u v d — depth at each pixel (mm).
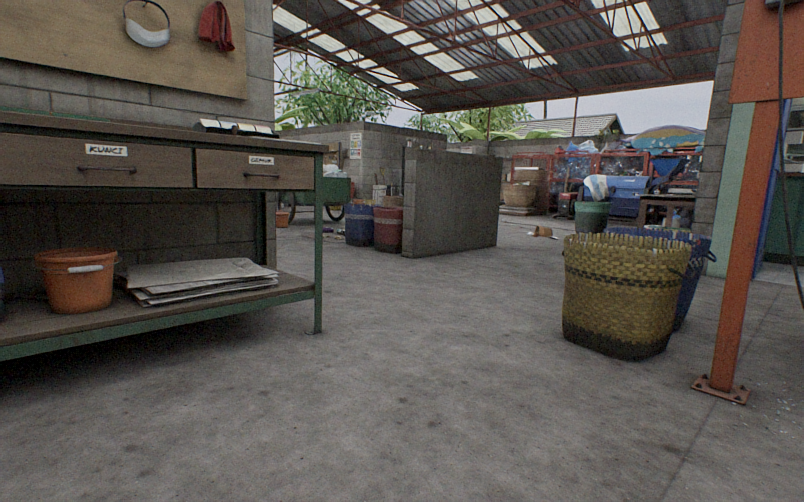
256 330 1942
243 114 2143
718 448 1184
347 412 1290
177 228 1998
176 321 1496
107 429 1174
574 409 1355
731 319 1464
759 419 1344
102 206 1785
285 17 10326
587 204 6054
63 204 1694
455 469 1053
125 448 1097
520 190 9224
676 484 1034
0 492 946
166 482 982
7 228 1595
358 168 10031
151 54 1806
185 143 1440
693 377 1620
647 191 7650
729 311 1466
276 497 944
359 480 1004
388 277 3077
